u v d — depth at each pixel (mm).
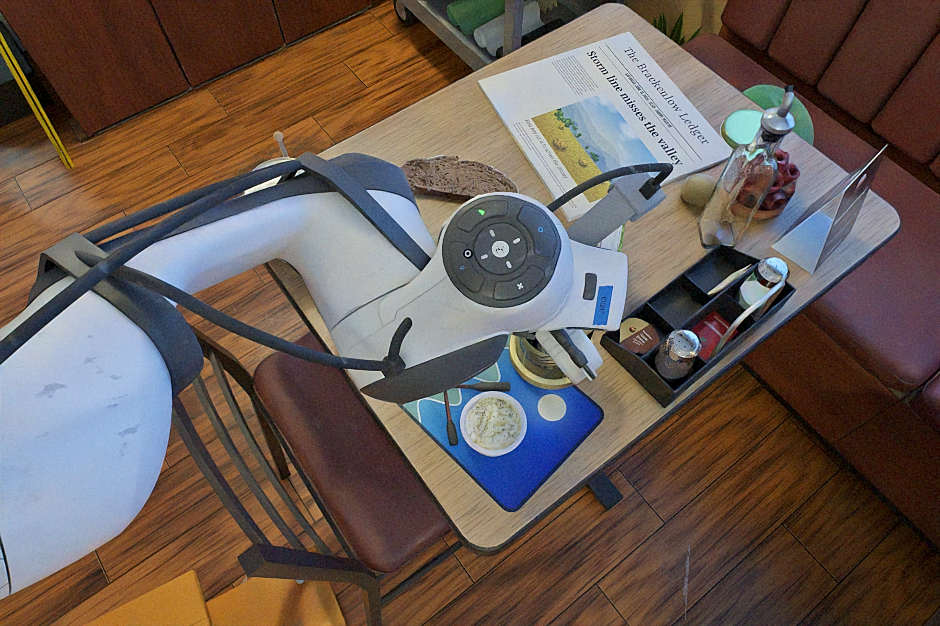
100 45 1810
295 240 440
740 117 1009
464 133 1010
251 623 1340
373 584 984
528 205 399
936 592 1380
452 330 412
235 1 1957
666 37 1116
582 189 507
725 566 1405
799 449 1529
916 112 1292
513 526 728
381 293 429
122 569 1403
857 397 1287
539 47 1104
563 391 803
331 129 2015
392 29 2237
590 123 1009
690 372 813
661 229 923
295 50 2187
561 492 746
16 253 1795
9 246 1806
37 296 329
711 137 995
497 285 387
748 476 1499
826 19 1346
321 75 2129
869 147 1367
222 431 815
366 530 976
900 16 1233
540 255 391
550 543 1428
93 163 1950
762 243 911
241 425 913
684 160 973
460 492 746
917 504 1310
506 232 392
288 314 1703
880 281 1208
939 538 1311
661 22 1728
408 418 788
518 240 391
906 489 1313
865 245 909
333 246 436
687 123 1009
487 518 732
